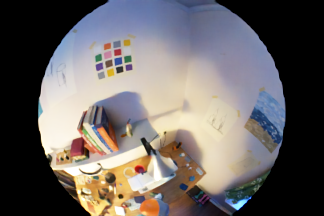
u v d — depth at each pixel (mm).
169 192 492
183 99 703
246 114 264
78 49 111
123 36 214
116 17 110
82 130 188
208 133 563
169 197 443
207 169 634
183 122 813
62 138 198
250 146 236
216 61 329
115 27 156
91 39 127
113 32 172
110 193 373
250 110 236
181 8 160
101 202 213
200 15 172
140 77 395
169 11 179
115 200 319
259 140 172
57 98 126
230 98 342
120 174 606
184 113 758
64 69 104
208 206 459
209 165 603
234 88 299
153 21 215
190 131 755
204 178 695
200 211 411
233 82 292
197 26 267
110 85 325
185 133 836
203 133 612
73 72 158
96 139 244
